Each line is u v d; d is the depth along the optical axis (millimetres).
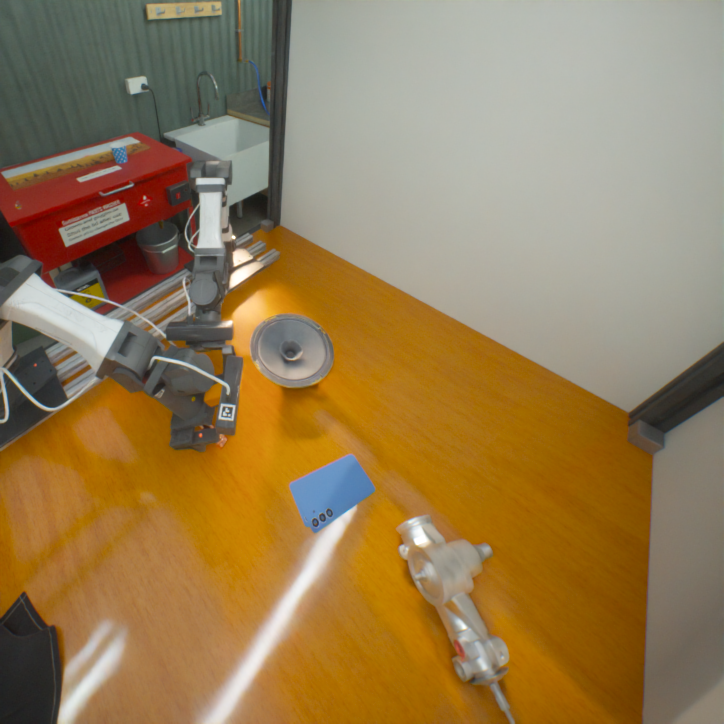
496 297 831
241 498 615
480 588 515
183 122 2258
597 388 748
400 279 1024
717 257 544
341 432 704
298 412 740
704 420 587
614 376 715
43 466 665
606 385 733
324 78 937
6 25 1435
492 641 434
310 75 966
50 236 1357
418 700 435
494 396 759
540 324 782
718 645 389
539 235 712
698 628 418
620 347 687
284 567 539
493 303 843
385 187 934
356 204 1031
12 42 1471
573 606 498
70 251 1444
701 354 603
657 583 501
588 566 532
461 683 445
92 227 1469
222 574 534
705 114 496
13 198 1359
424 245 918
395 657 464
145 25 1823
